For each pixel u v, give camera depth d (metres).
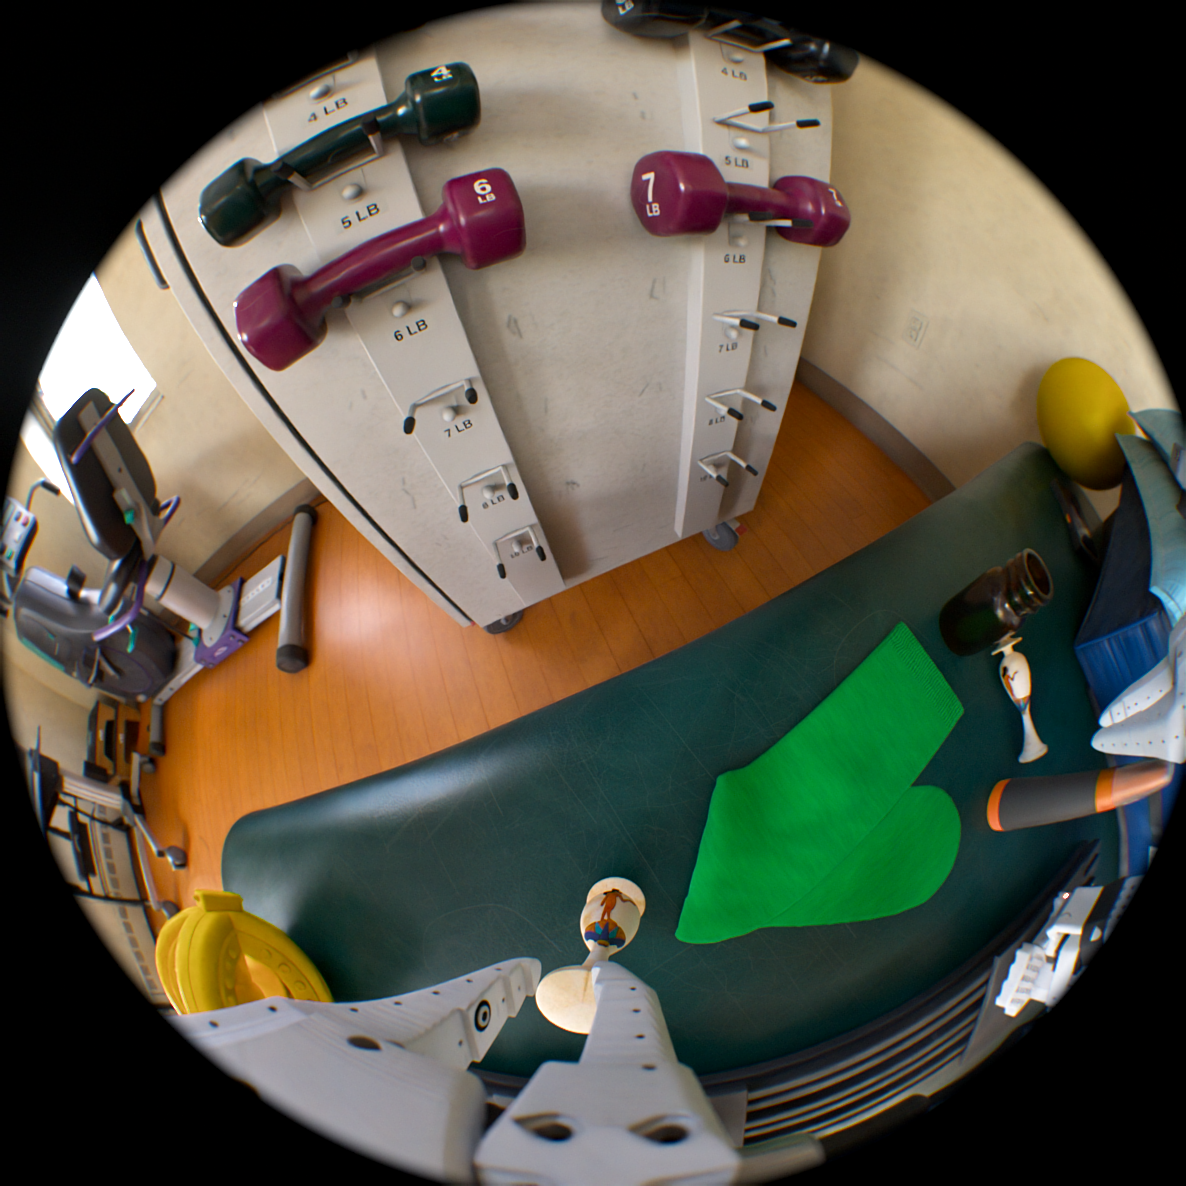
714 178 0.124
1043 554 0.199
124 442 0.270
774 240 0.229
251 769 0.673
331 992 0.104
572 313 0.264
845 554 0.788
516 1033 0.106
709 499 0.573
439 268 0.169
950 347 0.511
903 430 0.836
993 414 0.491
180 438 0.592
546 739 0.204
